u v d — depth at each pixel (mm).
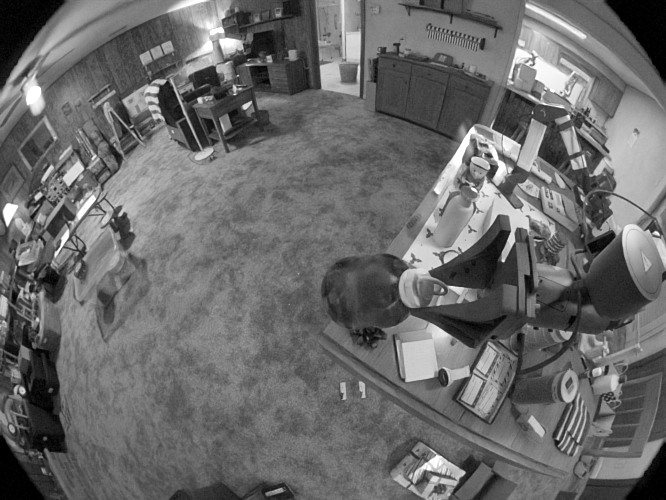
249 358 1164
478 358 429
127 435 807
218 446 886
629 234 58
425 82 1837
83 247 1700
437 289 541
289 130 2397
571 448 230
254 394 1060
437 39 1515
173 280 1431
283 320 1278
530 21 1363
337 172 1926
